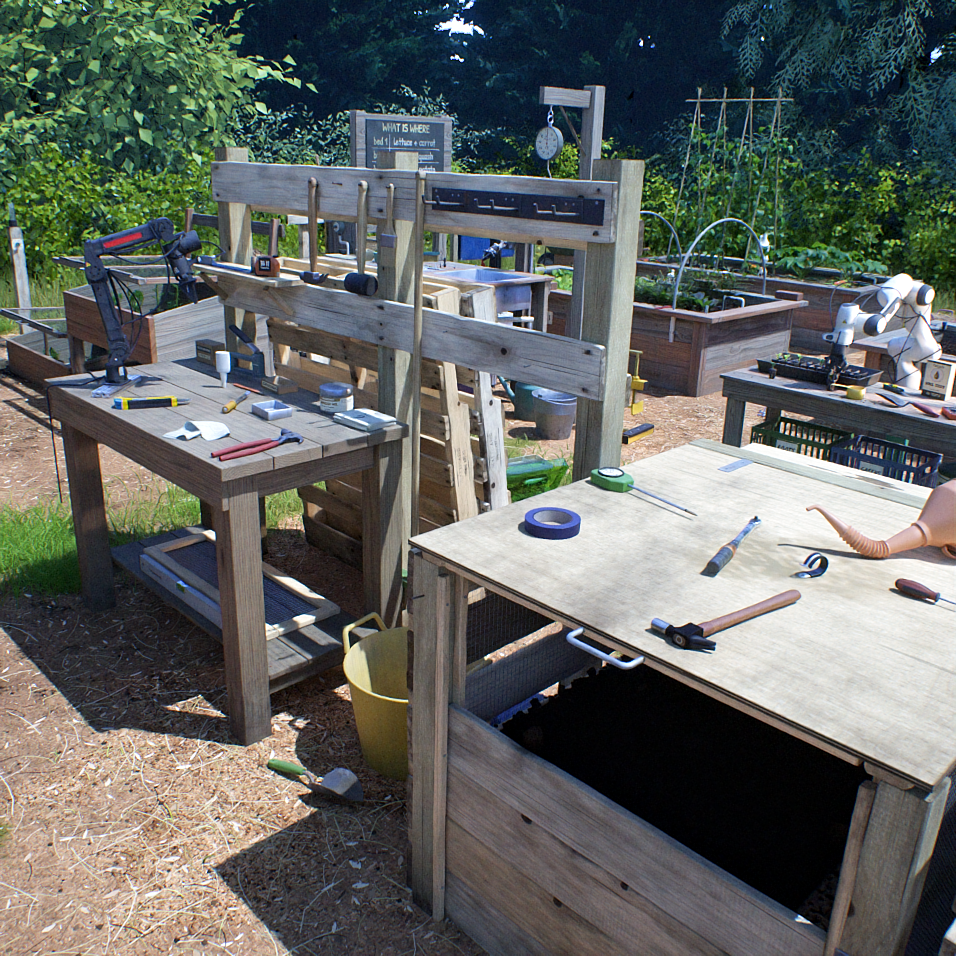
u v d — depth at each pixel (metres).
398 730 2.407
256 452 2.406
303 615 2.908
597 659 2.385
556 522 1.880
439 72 17.212
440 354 2.641
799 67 14.115
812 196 13.003
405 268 2.759
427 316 2.646
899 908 1.194
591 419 2.311
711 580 1.643
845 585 1.637
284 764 2.497
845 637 1.458
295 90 16.583
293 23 16.460
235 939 1.971
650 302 6.966
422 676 1.867
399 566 2.859
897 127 13.251
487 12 17.004
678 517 1.925
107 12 10.976
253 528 2.437
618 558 1.722
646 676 2.234
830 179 13.156
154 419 2.680
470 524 1.858
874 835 1.198
